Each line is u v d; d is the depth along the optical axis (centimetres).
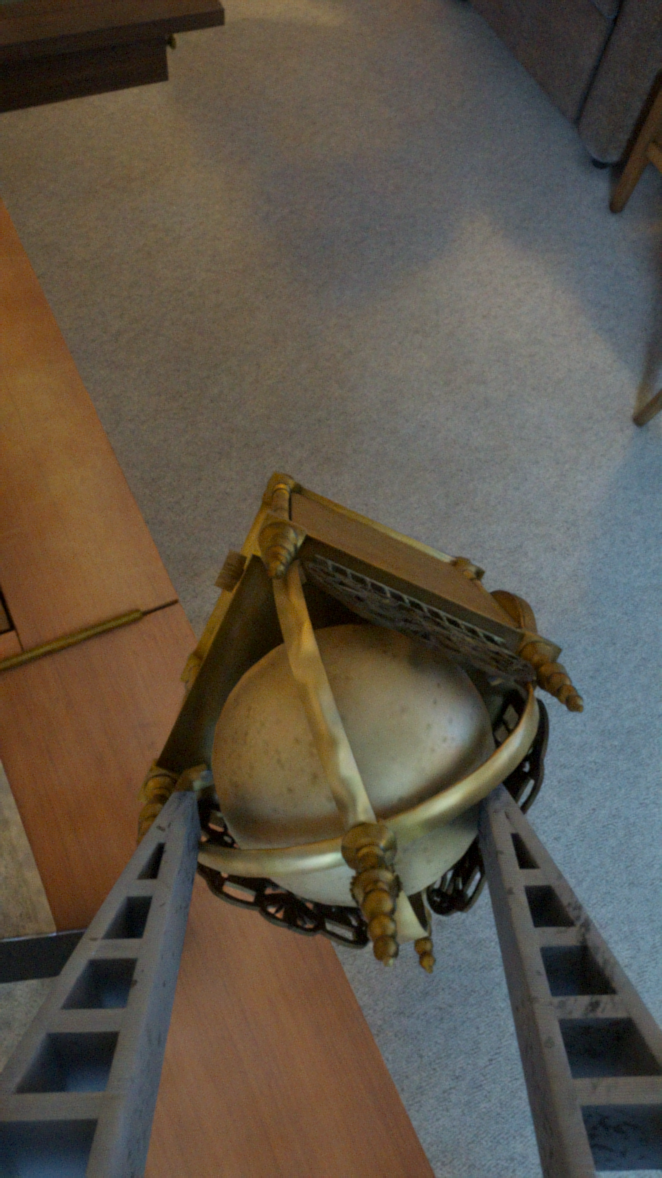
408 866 15.8
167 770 19.9
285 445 162.5
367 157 200.2
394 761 15.2
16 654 60.8
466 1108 118.4
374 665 16.1
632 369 181.1
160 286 175.9
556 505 163.8
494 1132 117.6
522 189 201.6
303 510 23.6
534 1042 11.8
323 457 162.4
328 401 168.2
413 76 215.2
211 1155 49.4
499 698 20.0
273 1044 52.3
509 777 18.3
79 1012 12.1
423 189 197.6
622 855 136.2
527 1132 118.0
